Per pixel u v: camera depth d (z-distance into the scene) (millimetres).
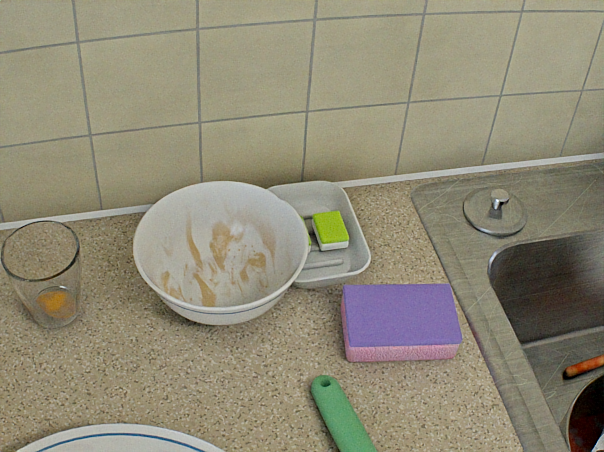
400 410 624
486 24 702
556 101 794
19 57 612
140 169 731
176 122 702
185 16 626
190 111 697
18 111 650
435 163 819
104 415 603
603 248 807
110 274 706
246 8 635
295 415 616
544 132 823
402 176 819
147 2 608
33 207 732
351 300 662
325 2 648
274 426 608
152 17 619
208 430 601
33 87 637
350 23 669
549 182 830
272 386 634
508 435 611
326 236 723
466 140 805
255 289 685
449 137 796
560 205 806
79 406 606
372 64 707
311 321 684
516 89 769
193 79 673
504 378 646
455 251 750
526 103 786
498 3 687
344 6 655
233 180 770
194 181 759
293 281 625
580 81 781
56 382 620
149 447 548
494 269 771
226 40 653
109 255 723
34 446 536
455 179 822
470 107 773
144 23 621
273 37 662
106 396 615
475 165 835
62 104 657
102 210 756
